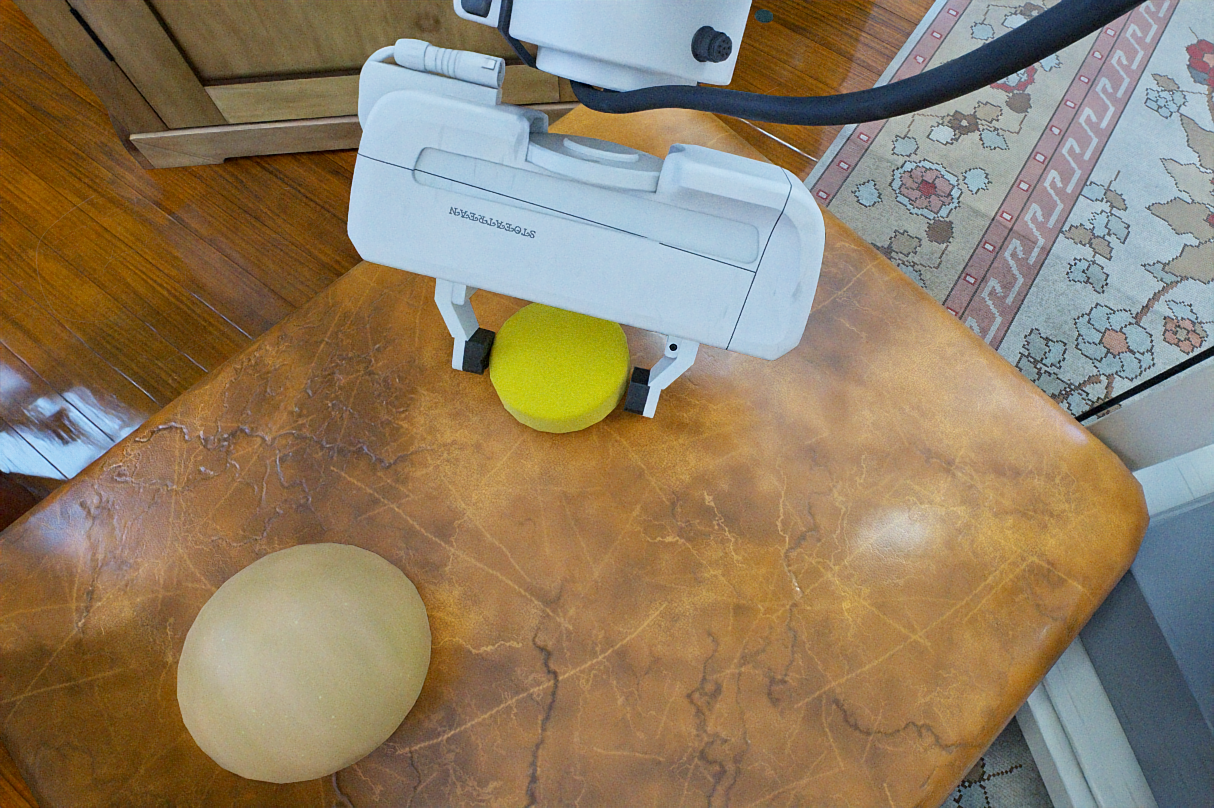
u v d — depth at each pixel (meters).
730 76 0.257
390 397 0.353
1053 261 0.885
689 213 0.275
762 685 0.308
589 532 0.321
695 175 0.255
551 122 0.914
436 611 0.310
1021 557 0.337
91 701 0.309
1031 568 0.336
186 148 0.900
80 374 0.828
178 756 0.298
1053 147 0.948
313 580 0.237
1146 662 0.516
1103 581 0.343
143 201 0.913
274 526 0.328
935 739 0.313
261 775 0.228
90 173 0.928
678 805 0.294
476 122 0.267
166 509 0.337
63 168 0.931
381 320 0.375
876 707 0.311
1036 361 0.837
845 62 1.002
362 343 0.370
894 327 0.379
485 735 0.294
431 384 0.353
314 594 0.233
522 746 0.294
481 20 0.280
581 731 0.298
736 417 0.344
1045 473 0.351
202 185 0.922
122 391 0.821
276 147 0.915
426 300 0.377
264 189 0.920
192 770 0.296
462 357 0.326
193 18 0.739
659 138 0.419
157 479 0.347
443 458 0.336
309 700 0.220
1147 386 0.604
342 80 0.828
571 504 0.325
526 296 0.298
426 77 0.275
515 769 0.291
